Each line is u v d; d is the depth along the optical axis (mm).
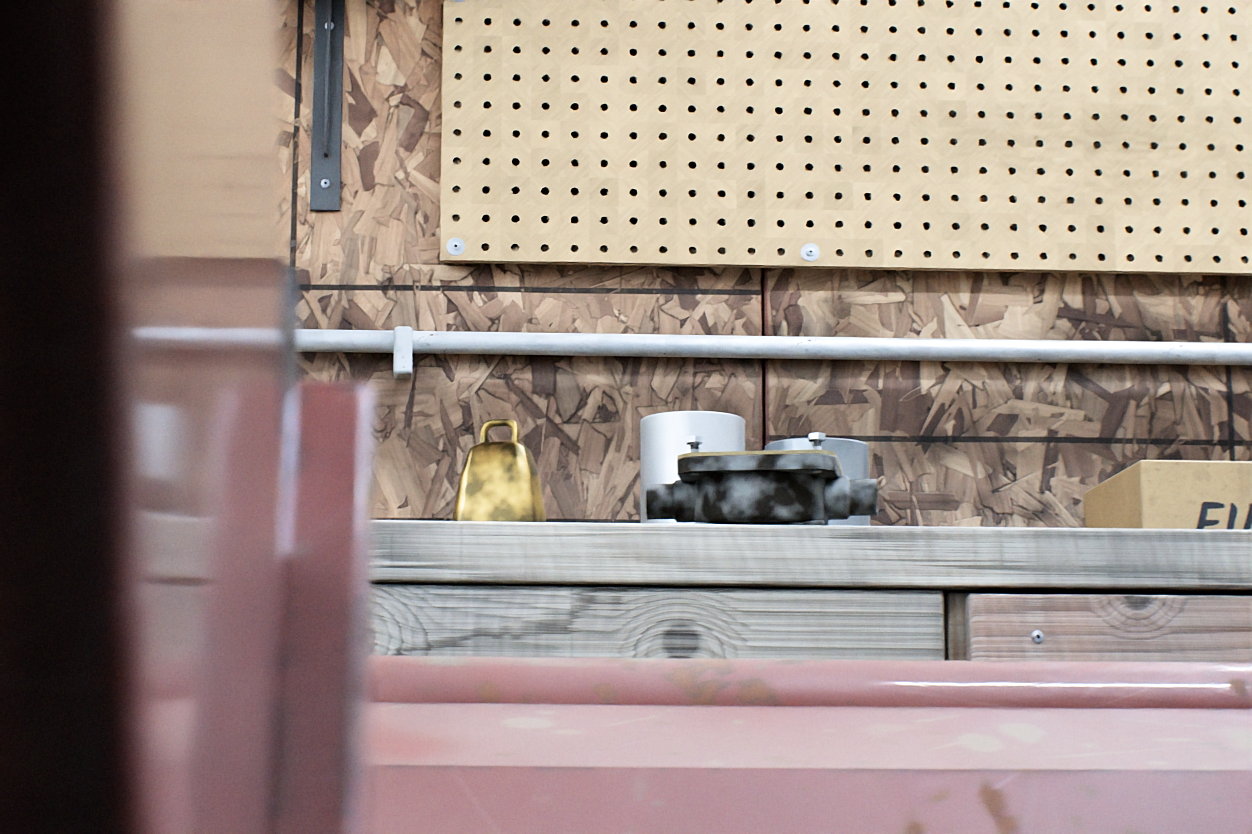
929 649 1681
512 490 1763
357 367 2328
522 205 2337
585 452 2321
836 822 647
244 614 210
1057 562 1689
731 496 1812
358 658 261
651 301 2351
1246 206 2364
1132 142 2372
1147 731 701
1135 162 2368
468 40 2366
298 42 2387
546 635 1673
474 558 1675
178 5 148
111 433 131
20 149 123
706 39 2375
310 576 267
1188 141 2374
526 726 696
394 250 2351
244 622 210
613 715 710
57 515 130
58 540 131
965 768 659
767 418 2333
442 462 2314
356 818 249
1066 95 2378
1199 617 1683
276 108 242
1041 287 2368
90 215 125
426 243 2354
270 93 233
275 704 254
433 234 2355
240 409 202
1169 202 2361
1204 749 682
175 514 151
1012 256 2352
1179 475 2132
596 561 1678
